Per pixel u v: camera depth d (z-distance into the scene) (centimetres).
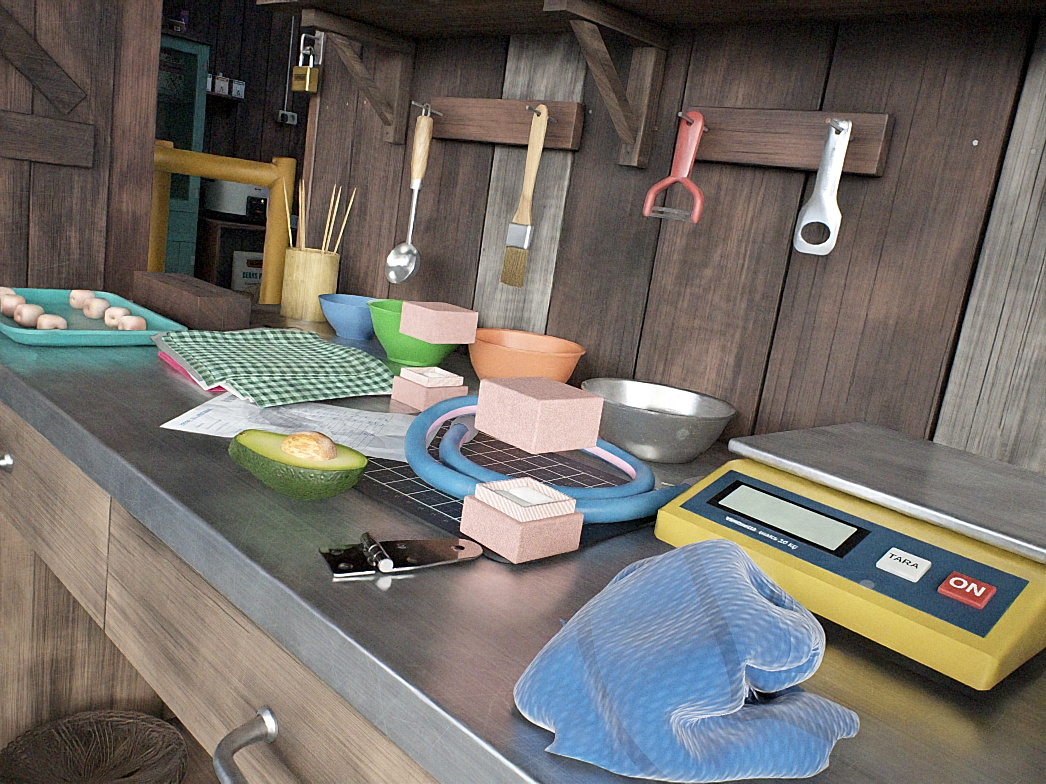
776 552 53.5
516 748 35.7
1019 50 72.9
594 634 37.6
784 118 85.3
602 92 94.3
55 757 124.9
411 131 129.8
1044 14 70.7
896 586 49.4
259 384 83.0
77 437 67.7
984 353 75.8
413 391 88.3
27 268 201.5
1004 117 73.9
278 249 300.6
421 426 70.8
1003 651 44.5
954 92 76.6
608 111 103.7
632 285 102.4
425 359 109.4
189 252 451.2
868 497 56.9
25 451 81.0
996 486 62.0
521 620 46.7
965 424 77.2
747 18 86.4
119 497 62.2
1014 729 43.2
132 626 64.7
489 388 54.1
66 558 74.4
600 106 104.6
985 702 45.5
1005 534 51.1
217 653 55.1
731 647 34.5
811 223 86.4
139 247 220.4
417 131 118.7
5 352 85.8
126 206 215.7
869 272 82.6
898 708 43.6
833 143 79.0
